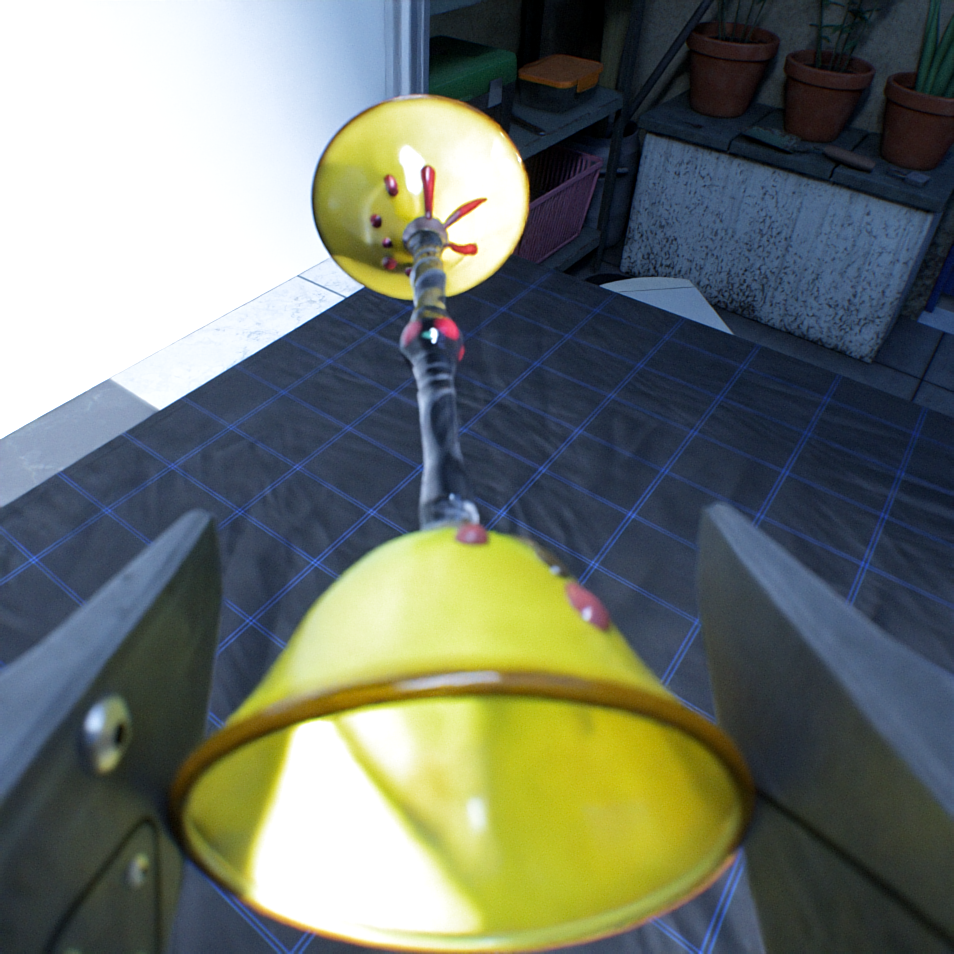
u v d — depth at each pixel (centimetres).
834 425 59.5
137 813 7.0
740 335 201.0
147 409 59.1
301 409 59.4
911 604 46.5
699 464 55.8
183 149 59.4
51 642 6.7
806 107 181.7
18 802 5.3
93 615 7.1
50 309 55.5
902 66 183.5
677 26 212.6
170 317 64.6
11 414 56.1
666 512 52.1
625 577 47.8
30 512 50.7
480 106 155.1
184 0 54.6
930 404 180.5
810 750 6.5
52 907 5.7
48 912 5.6
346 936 9.3
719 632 8.6
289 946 32.1
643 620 45.4
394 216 18.9
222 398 60.2
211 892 33.6
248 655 43.0
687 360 65.7
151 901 7.3
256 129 64.3
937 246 196.9
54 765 5.7
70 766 5.9
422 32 71.9
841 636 6.5
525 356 65.6
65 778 5.8
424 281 16.7
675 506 52.5
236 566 47.7
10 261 51.7
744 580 7.8
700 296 146.7
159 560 8.0
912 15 177.5
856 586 47.6
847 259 183.9
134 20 52.2
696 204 201.3
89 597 45.7
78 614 7.1
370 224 19.5
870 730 5.6
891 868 5.5
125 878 6.8
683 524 51.3
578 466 55.3
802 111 182.9
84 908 6.1
